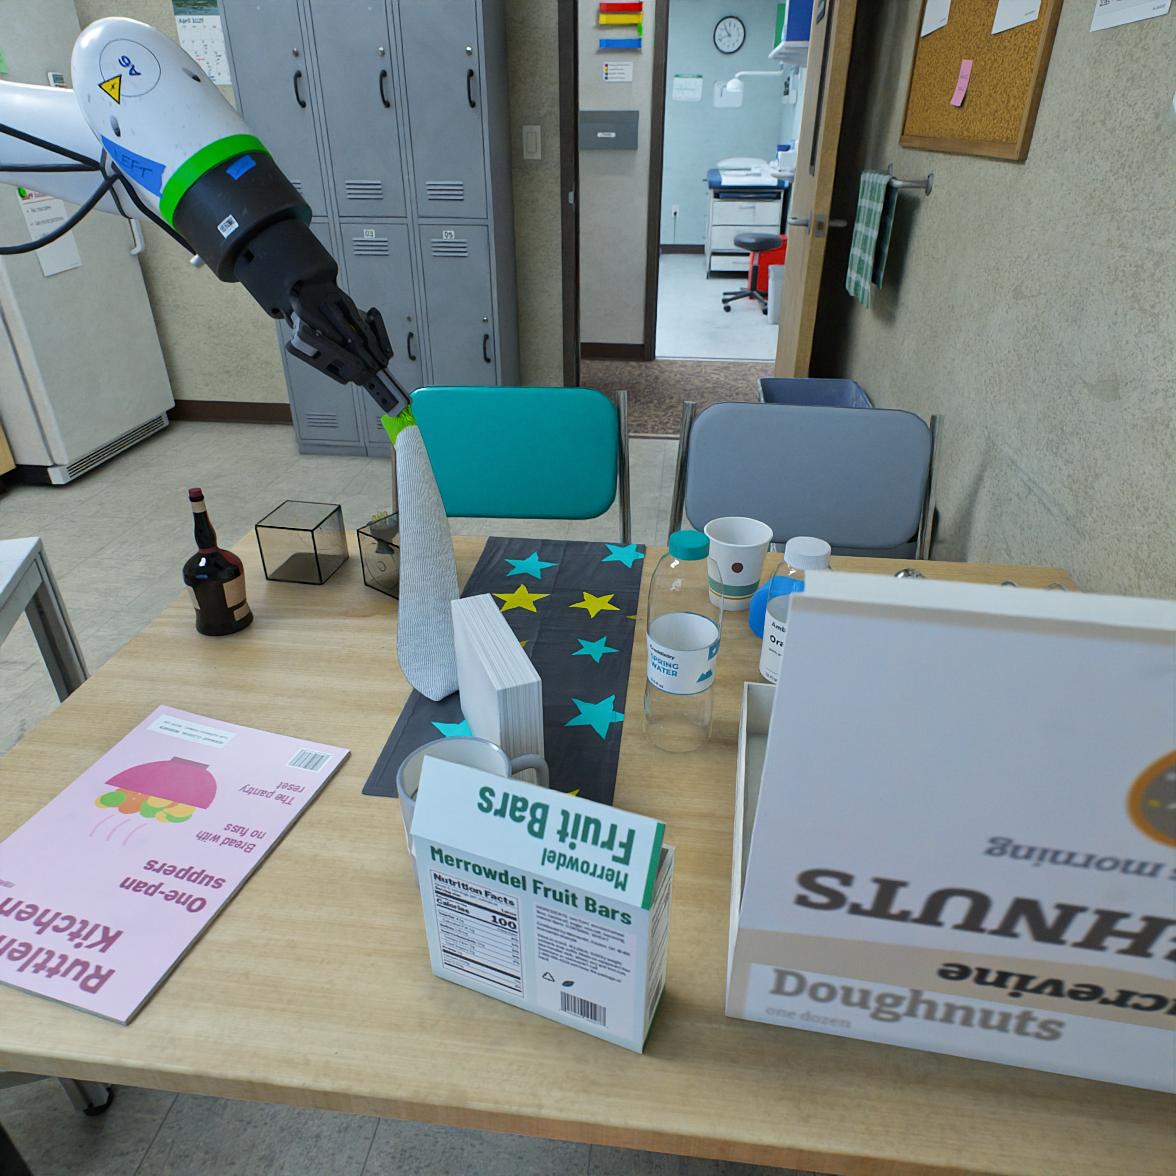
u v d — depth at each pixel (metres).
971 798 0.374
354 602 0.991
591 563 1.079
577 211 3.325
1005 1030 0.492
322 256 0.698
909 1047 0.516
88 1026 0.528
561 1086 0.496
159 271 3.604
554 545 1.120
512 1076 0.501
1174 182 0.908
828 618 0.324
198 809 0.688
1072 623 0.305
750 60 7.938
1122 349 0.996
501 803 0.475
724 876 0.634
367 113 2.860
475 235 3.014
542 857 0.466
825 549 0.752
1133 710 0.325
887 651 0.329
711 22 7.827
